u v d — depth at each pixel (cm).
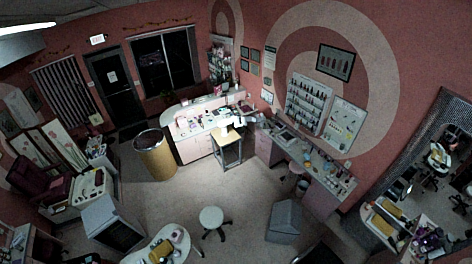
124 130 421.6
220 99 341.5
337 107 181.6
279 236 178.0
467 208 63.4
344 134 183.6
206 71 483.5
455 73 69.9
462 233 64.3
